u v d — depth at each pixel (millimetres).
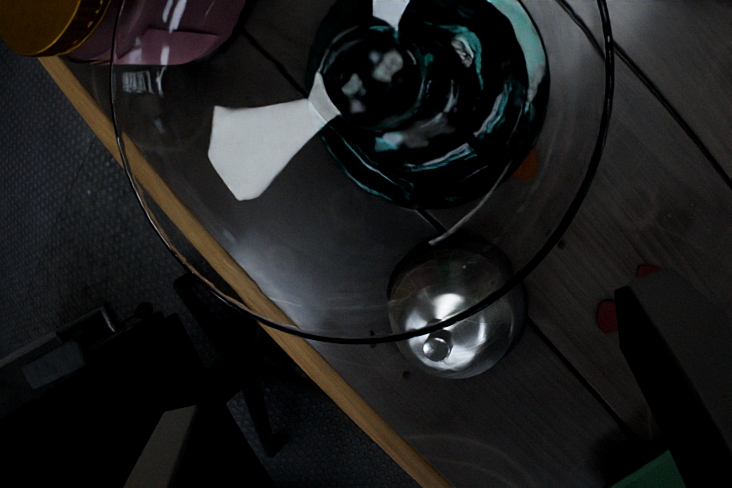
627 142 258
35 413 597
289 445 1611
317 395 1397
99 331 1701
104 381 746
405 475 1502
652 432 295
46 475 558
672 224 261
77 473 610
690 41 232
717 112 237
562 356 307
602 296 284
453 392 330
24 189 1722
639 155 258
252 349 1410
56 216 1691
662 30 236
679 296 54
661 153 253
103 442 684
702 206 253
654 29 237
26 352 1364
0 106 1665
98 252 1660
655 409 53
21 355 1345
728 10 220
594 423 305
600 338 291
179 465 62
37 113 1601
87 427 668
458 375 285
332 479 1597
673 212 259
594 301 286
